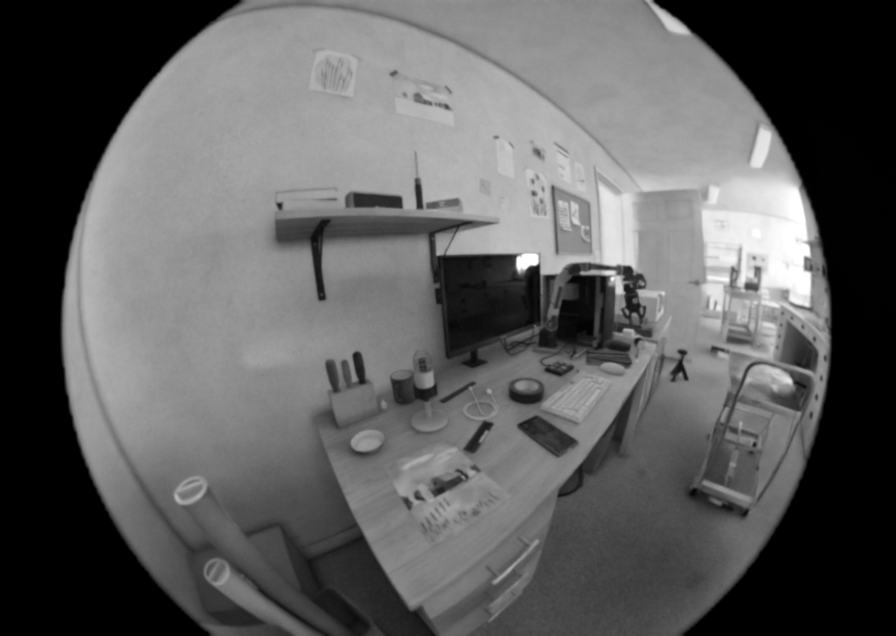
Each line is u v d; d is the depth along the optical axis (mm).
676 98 878
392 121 772
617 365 845
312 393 771
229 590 175
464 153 995
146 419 414
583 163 1728
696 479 791
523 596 622
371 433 637
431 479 485
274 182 593
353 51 596
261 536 624
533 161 1302
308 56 511
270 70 457
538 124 1299
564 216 1559
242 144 499
